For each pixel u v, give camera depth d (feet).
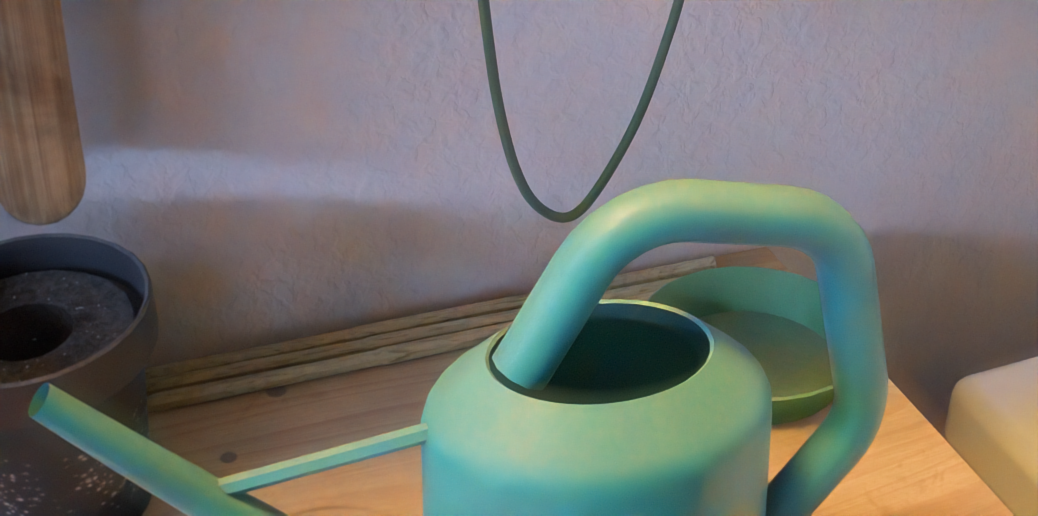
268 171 2.407
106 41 2.160
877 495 2.280
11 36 1.829
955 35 2.898
